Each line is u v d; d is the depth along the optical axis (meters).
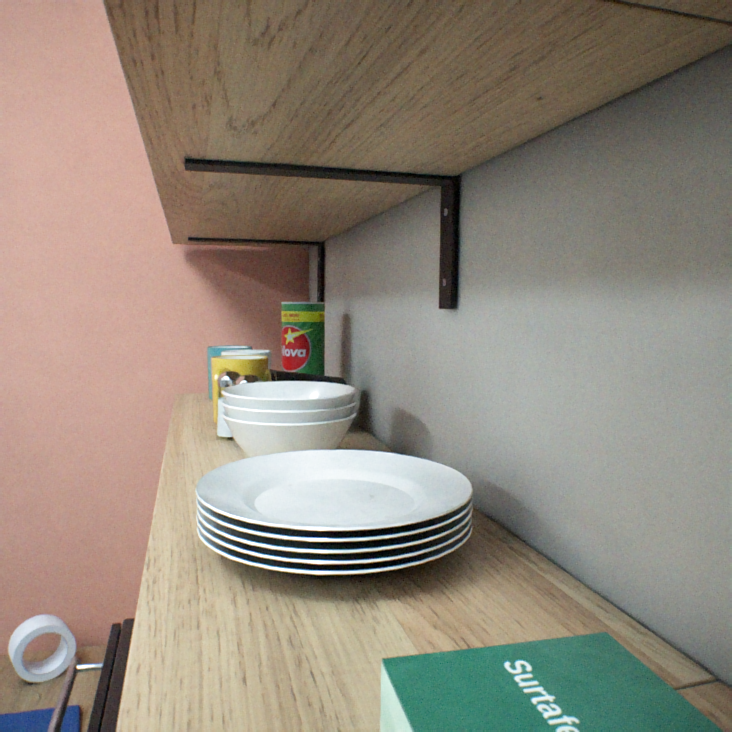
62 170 1.180
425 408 0.674
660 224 0.330
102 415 1.242
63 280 1.200
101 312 1.223
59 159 1.177
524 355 0.471
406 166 0.536
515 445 0.486
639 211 0.346
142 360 1.252
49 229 1.185
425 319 0.669
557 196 0.424
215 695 0.276
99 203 1.203
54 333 1.204
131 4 0.247
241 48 0.291
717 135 0.292
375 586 0.389
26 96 1.152
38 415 1.211
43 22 1.146
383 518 0.420
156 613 0.350
